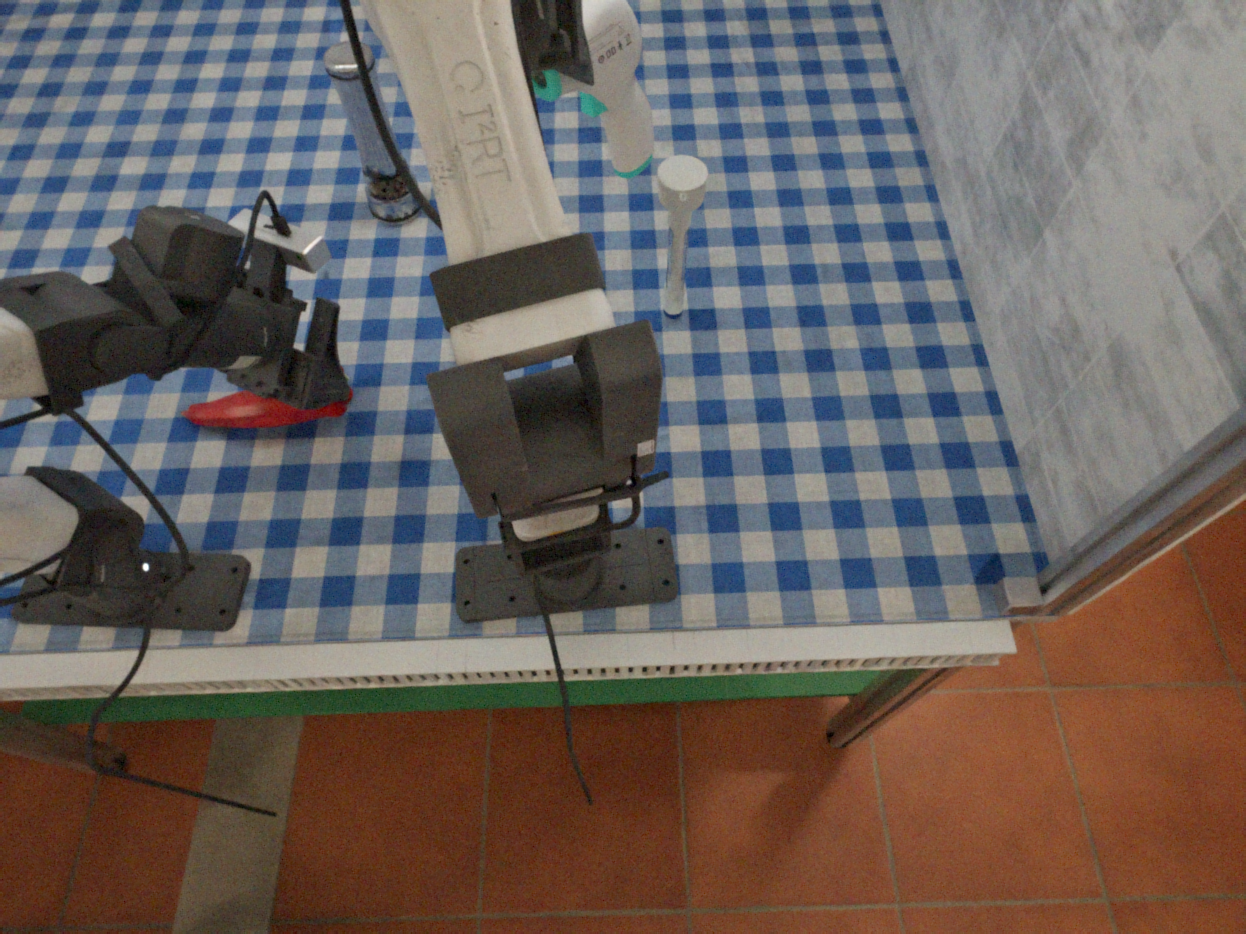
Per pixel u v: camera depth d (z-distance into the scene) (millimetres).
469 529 780
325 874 1319
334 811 1364
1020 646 1488
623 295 916
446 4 317
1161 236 590
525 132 322
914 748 1405
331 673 718
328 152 1030
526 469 362
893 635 731
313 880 1315
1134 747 1402
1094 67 664
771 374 863
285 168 1017
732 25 1146
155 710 1218
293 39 1140
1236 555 1569
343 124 1055
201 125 1056
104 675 719
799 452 818
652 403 343
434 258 944
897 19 1102
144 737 1424
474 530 780
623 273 931
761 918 1284
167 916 1293
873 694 1155
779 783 1379
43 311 527
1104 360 663
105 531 639
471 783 1383
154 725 1434
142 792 1381
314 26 1153
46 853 1337
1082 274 690
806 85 1084
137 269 591
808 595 746
